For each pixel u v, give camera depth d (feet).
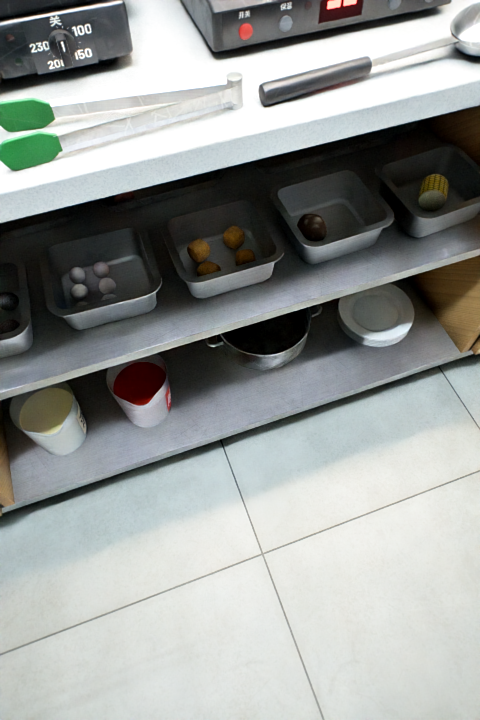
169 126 1.658
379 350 4.065
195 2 1.843
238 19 1.747
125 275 2.918
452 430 4.148
